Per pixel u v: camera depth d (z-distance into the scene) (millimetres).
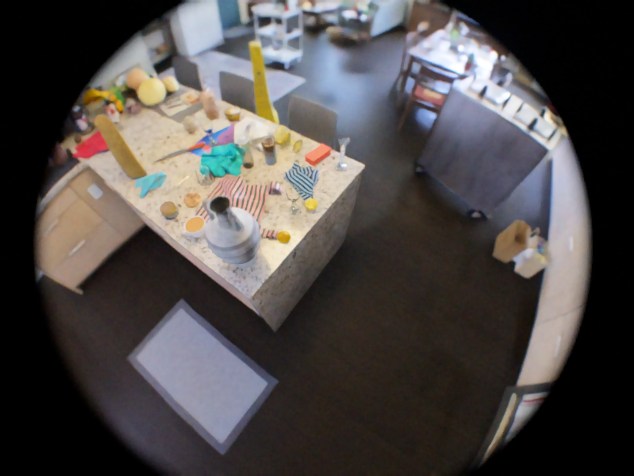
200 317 1811
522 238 2013
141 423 1430
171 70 3774
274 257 1074
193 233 1044
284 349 1725
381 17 4154
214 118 1544
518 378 1620
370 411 1539
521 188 2593
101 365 1593
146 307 1832
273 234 1107
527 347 1734
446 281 2009
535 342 1597
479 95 1669
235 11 4611
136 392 1528
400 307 1894
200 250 1081
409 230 2250
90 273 1913
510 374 1638
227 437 1432
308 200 1183
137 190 1248
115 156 1141
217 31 4065
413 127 3038
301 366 1673
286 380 1625
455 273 2047
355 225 2262
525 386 1353
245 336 1760
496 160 1800
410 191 2487
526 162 1612
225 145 1416
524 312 1878
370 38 4419
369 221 2288
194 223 1072
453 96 1782
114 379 1555
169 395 1535
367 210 2351
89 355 1617
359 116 3107
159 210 1185
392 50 4320
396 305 1902
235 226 798
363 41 4491
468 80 1799
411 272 2043
